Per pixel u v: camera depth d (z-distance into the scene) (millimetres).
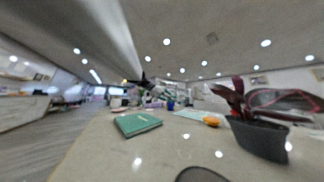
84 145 187
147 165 137
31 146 919
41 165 680
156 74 3721
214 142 208
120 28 78
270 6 846
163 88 321
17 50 1529
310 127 1421
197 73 3440
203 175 115
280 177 120
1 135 1143
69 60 2309
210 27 1117
